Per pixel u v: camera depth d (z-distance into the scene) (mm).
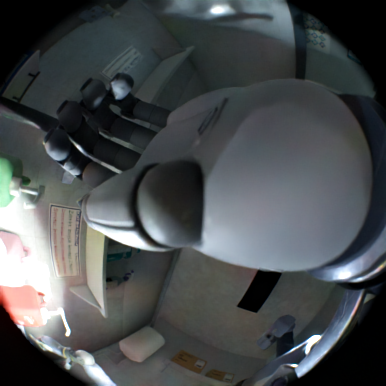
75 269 391
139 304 899
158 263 1052
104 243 356
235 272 1076
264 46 330
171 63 419
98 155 70
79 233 425
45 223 272
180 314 1220
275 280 826
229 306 988
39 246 232
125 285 724
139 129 74
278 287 806
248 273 1010
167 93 665
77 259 409
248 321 813
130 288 774
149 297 1031
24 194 178
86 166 63
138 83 474
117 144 74
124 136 73
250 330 745
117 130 70
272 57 393
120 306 679
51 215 298
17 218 143
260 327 706
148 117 72
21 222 161
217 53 561
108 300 577
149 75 500
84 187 430
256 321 768
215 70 762
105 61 266
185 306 1224
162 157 51
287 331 145
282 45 236
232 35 340
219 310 1022
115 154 72
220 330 912
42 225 258
